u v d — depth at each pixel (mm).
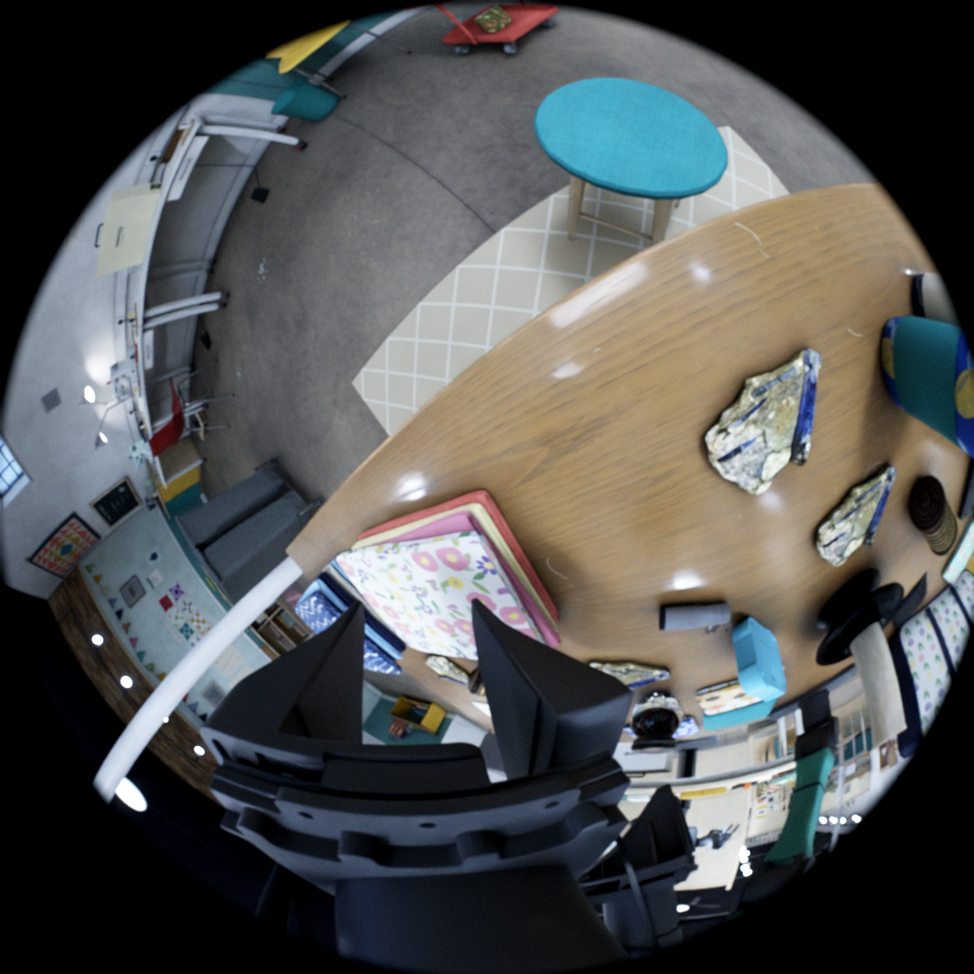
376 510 293
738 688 227
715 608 190
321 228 784
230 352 1399
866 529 95
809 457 117
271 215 767
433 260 778
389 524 280
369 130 448
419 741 3122
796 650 183
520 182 545
